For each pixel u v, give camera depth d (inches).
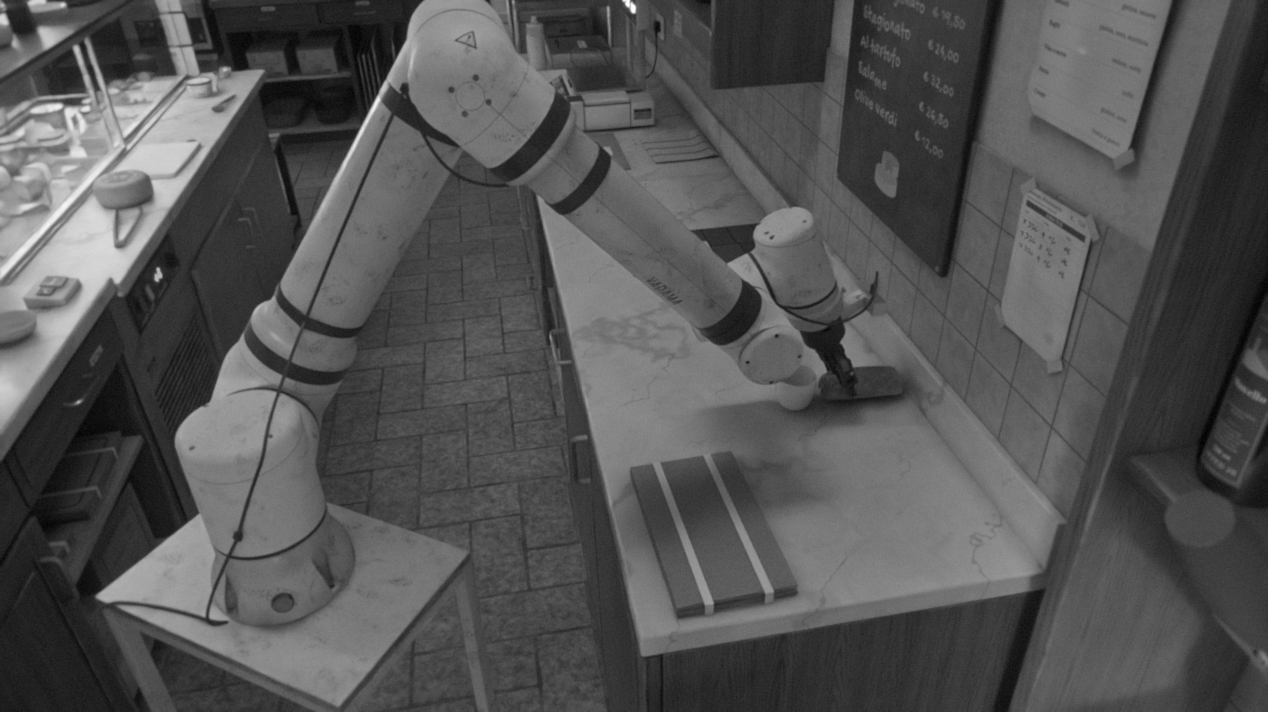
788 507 53.69
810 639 48.15
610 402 63.48
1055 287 45.59
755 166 93.22
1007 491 51.59
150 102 137.21
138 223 94.18
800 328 58.27
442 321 145.02
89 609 79.87
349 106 227.31
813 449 58.37
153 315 94.49
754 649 47.72
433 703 83.50
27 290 78.96
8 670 60.12
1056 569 31.49
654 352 69.05
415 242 171.23
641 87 118.22
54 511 77.73
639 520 53.04
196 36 207.13
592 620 91.47
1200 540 13.78
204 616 49.00
